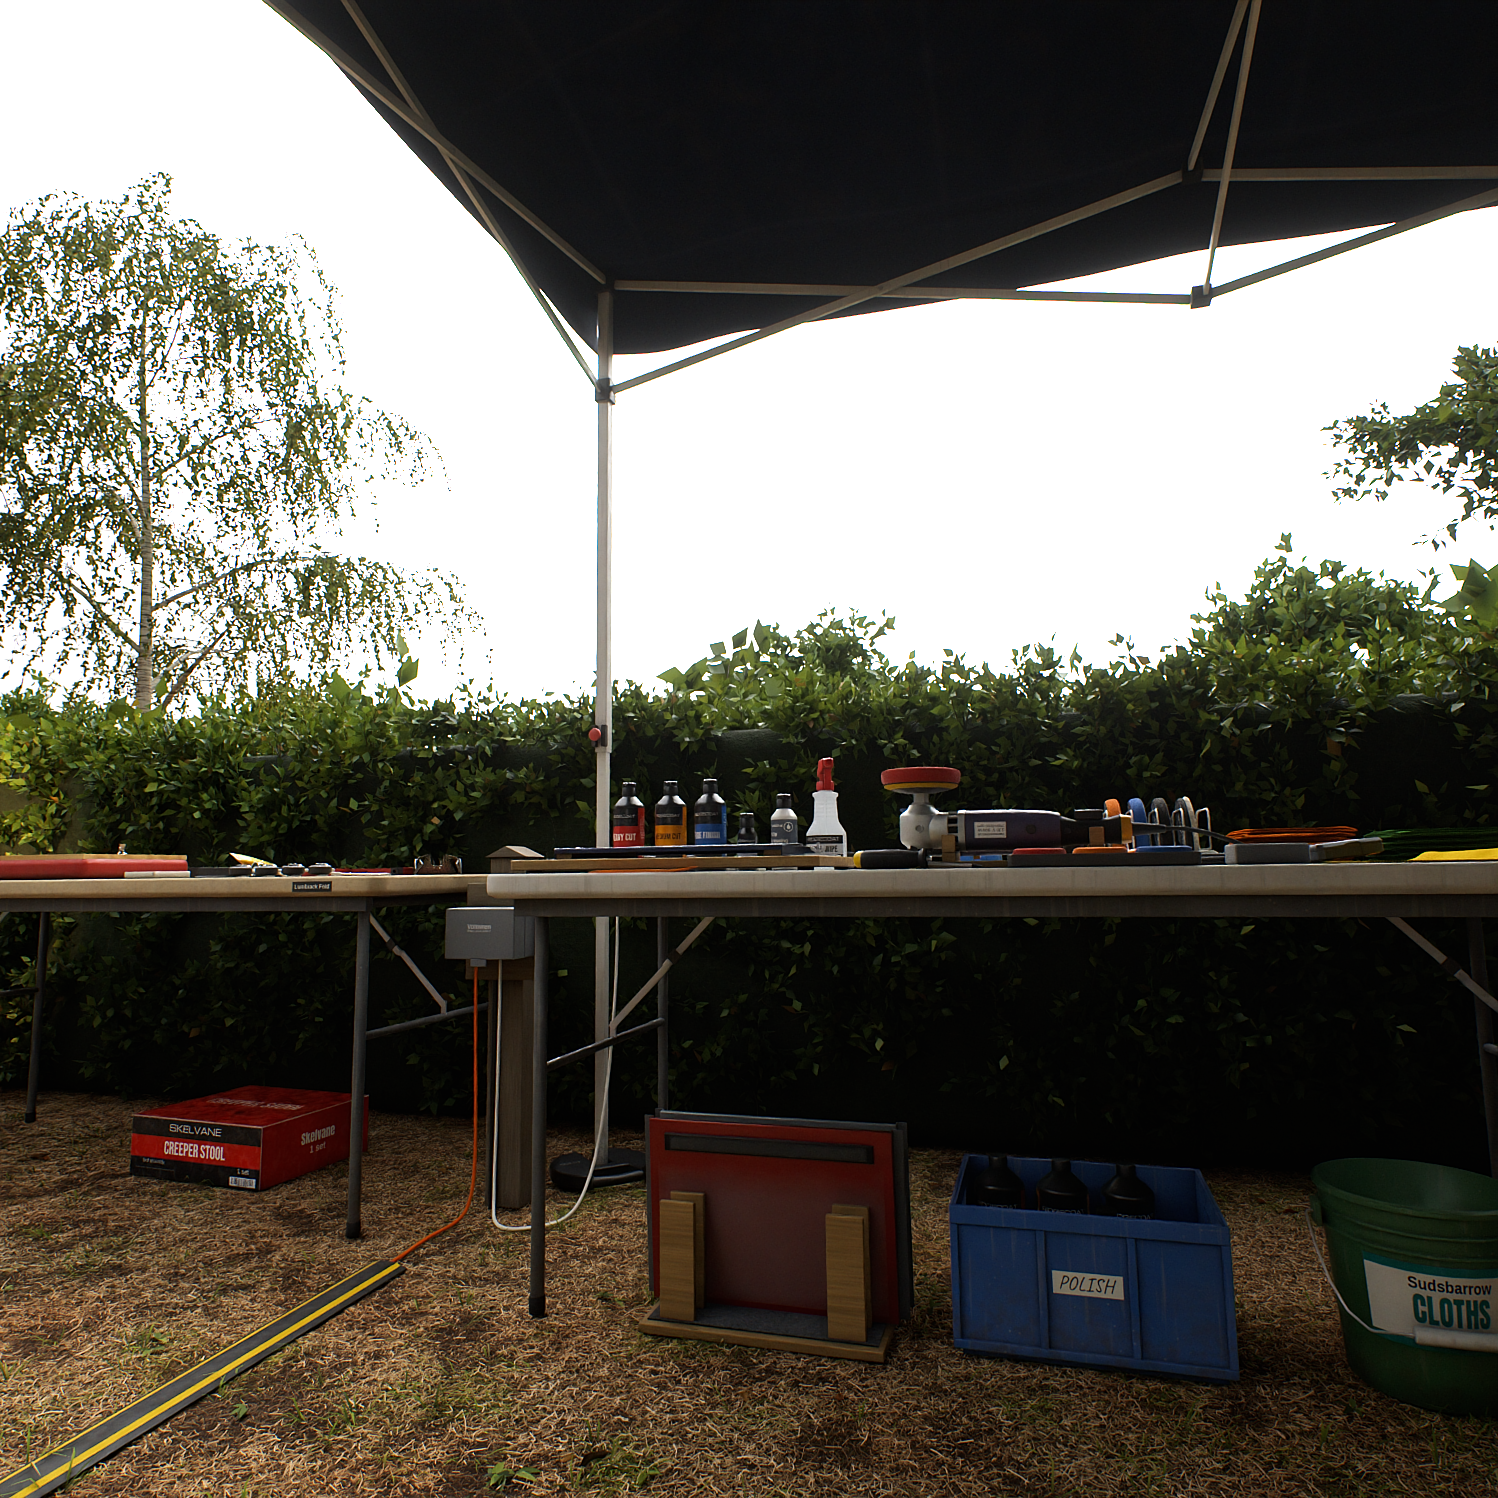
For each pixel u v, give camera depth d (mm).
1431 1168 1581
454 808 3037
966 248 2539
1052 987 2618
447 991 3117
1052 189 2417
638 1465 1274
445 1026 3105
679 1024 2893
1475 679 2381
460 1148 2752
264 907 2200
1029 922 2515
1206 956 2458
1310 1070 2377
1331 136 2257
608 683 2617
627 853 2030
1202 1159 2503
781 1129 1679
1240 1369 1499
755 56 2179
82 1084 3493
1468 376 15168
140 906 2297
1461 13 1983
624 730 2952
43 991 3160
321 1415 1404
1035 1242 1533
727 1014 2856
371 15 1879
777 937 2799
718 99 2264
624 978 2957
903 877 1549
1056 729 2649
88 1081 3482
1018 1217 1538
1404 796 2441
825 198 2486
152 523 15289
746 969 2855
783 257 2663
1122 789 2626
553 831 3078
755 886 1614
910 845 1697
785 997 2814
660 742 3027
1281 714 2413
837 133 2326
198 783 3433
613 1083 2928
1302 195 2314
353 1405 1426
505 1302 1762
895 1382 1473
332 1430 1351
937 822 1677
